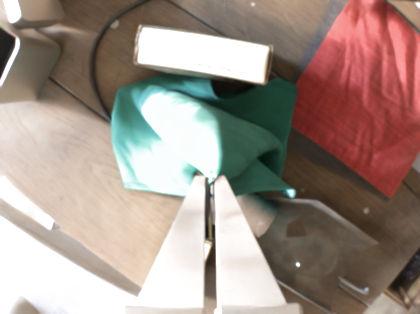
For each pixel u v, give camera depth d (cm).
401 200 37.5
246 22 35.7
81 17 37.1
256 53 27.7
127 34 37.1
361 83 35.0
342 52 34.6
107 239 41.7
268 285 12.3
